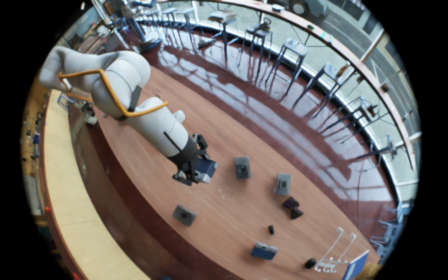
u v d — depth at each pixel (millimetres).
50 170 941
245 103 1884
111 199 1642
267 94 1906
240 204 575
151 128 201
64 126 1957
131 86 145
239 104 1885
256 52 2169
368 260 304
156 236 1488
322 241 477
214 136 660
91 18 3144
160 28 2783
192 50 2275
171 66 2197
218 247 527
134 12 1372
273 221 542
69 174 1454
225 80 2011
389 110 649
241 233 539
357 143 1605
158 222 1542
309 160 1624
